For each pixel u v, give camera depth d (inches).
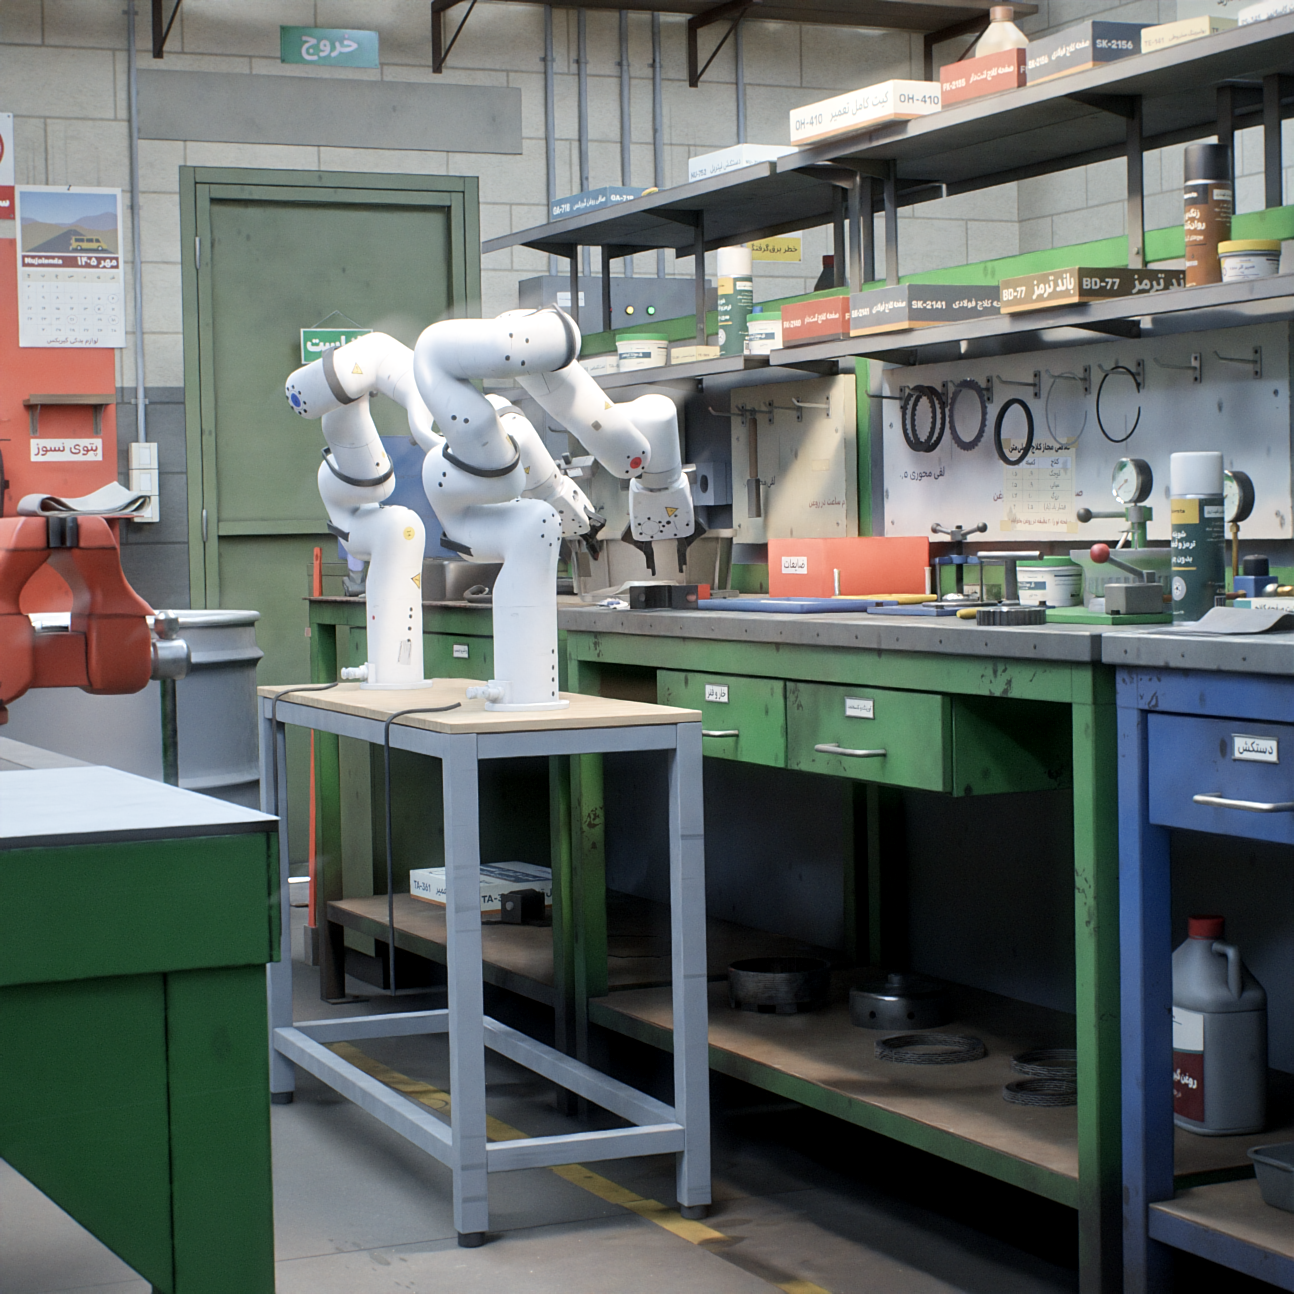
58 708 194.36
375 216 316.48
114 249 301.63
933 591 185.34
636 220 222.95
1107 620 132.72
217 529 308.03
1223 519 130.33
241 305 310.00
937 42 343.29
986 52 182.11
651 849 230.14
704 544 198.64
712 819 219.25
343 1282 144.53
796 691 152.45
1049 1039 163.21
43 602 299.57
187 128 304.71
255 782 204.27
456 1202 151.63
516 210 322.12
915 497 185.60
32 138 297.71
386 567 182.98
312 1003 231.62
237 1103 60.43
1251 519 152.13
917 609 152.36
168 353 304.87
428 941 208.97
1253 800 115.15
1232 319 155.25
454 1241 152.55
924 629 138.23
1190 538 129.88
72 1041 58.90
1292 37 143.40
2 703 93.27
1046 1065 155.39
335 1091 194.60
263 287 311.03
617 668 195.99
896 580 181.74
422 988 238.24
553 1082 196.33
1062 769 141.24
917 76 344.71
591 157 326.01
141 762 195.74
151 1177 59.73
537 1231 154.40
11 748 82.60
